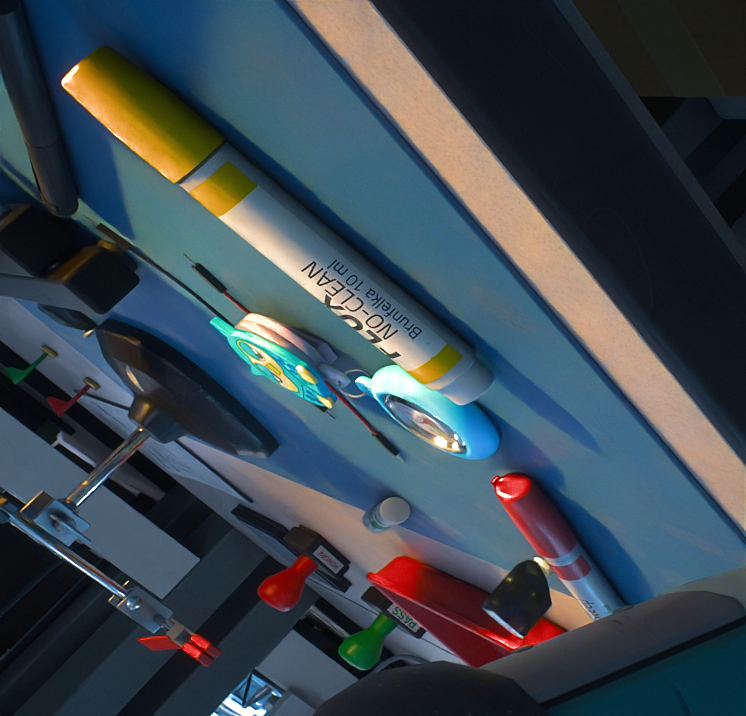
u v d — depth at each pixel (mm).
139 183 371
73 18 290
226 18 241
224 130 293
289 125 267
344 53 229
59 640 1129
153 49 277
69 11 287
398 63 220
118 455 587
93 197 417
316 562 811
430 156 244
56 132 366
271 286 380
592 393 295
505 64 223
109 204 412
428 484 482
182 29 258
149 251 434
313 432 530
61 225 482
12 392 1197
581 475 355
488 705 102
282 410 530
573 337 277
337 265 298
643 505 344
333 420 487
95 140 361
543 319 274
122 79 281
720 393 269
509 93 224
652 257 251
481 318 296
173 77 284
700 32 888
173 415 585
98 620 1147
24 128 357
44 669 1126
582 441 329
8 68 321
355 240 303
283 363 388
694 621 116
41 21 304
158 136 285
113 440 1178
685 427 283
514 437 362
